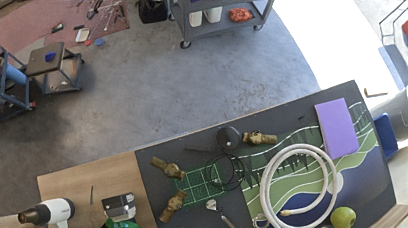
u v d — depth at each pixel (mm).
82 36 1834
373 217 609
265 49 1802
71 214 608
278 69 1744
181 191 611
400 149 1291
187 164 684
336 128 700
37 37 1857
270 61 1766
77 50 1793
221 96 1663
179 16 1698
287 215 614
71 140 1545
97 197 656
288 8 1979
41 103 1636
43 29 1888
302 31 1887
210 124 1597
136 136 1565
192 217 633
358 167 672
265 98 1663
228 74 1720
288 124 725
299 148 697
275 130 719
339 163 679
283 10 1965
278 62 1766
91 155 1515
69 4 1988
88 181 671
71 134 1560
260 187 649
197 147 684
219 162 683
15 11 2022
